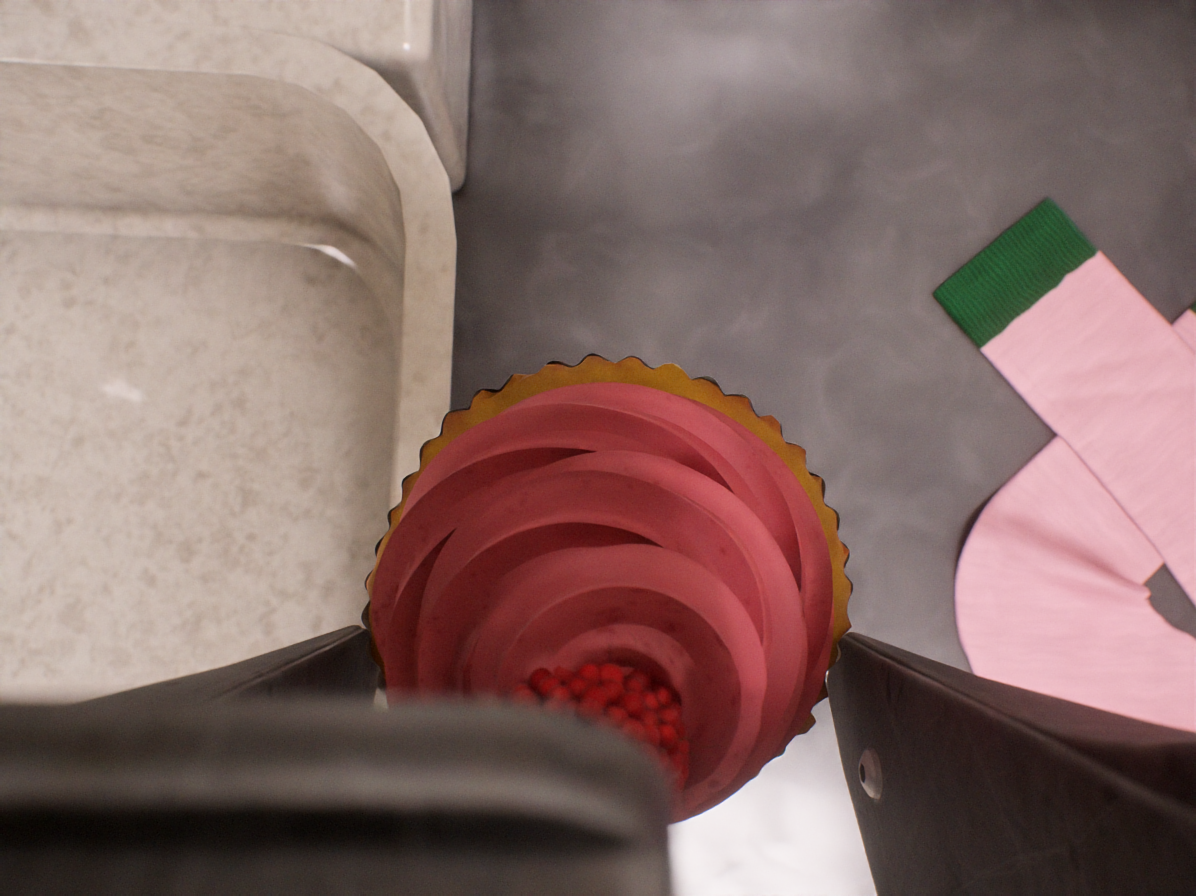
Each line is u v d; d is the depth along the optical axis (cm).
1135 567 40.2
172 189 36.4
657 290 40.8
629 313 40.7
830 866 39.1
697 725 10.5
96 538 37.7
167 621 37.5
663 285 40.9
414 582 11.9
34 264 38.5
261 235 38.8
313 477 38.1
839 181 41.4
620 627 9.9
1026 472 40.5
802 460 13.4
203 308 38.6
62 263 38.5
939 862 10.6
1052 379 40.8
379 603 12.4
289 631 37.6
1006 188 41.6
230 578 37.7
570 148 41.2
